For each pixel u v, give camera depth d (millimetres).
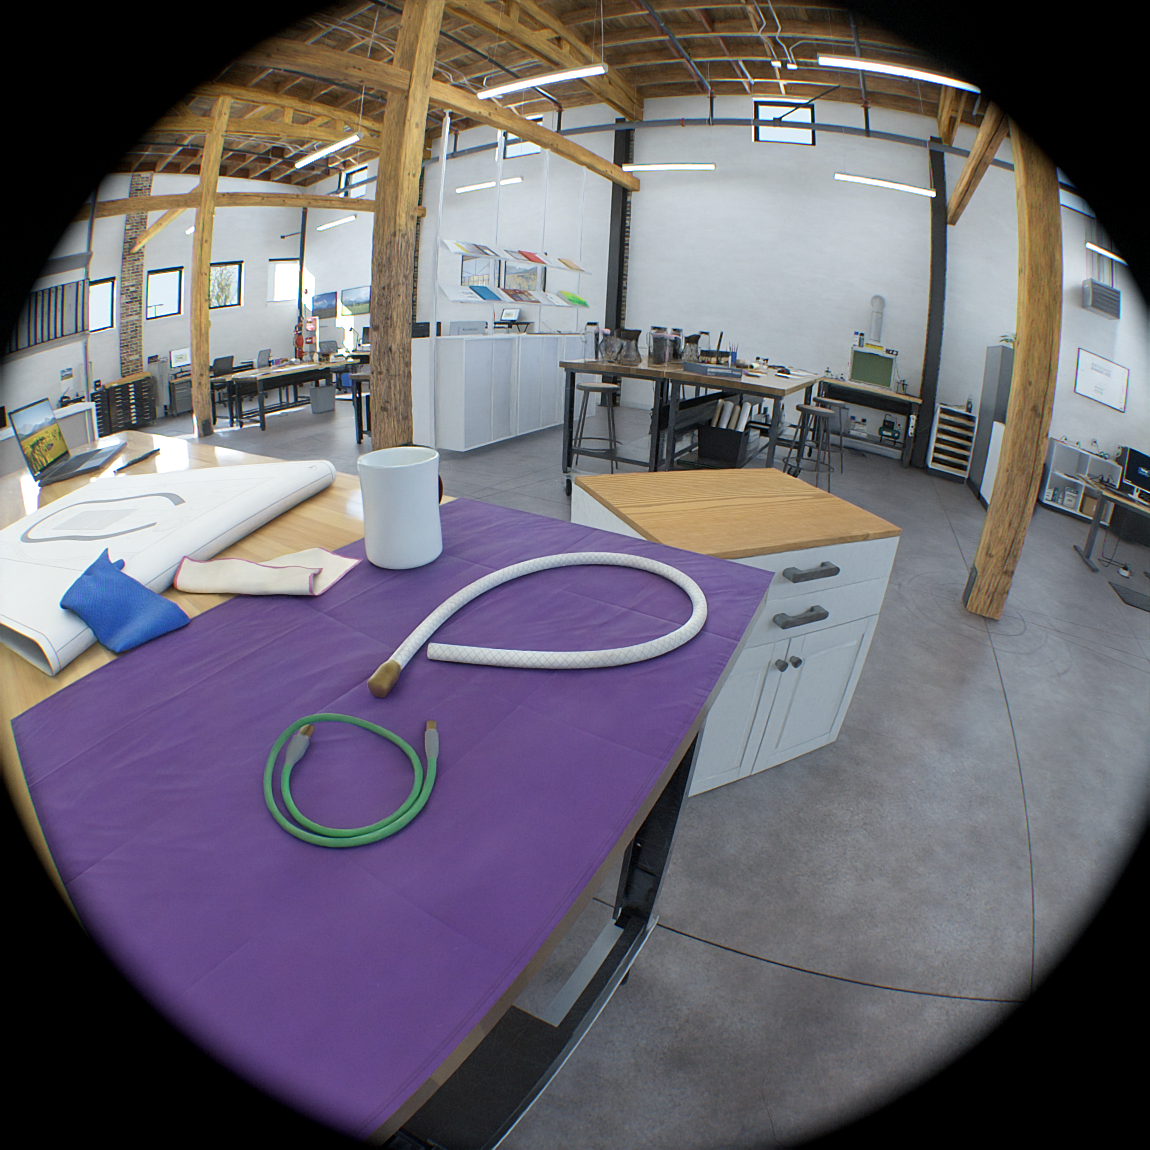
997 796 1390
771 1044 786
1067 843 1111
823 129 4758
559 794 329
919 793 1467
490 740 370
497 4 3641
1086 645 2260
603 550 680
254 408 8384
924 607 2672
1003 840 1210
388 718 381
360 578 580
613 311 7442
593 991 759
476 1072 582
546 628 511
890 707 1895
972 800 1397
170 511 650
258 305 9894
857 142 4977
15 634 378
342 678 418
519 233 7854
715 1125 609
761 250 6327
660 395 3490
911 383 6032
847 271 5885
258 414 6853
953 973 843
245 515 653
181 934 182
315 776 318
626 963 886
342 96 5671
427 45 2855
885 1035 739
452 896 251
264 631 468
